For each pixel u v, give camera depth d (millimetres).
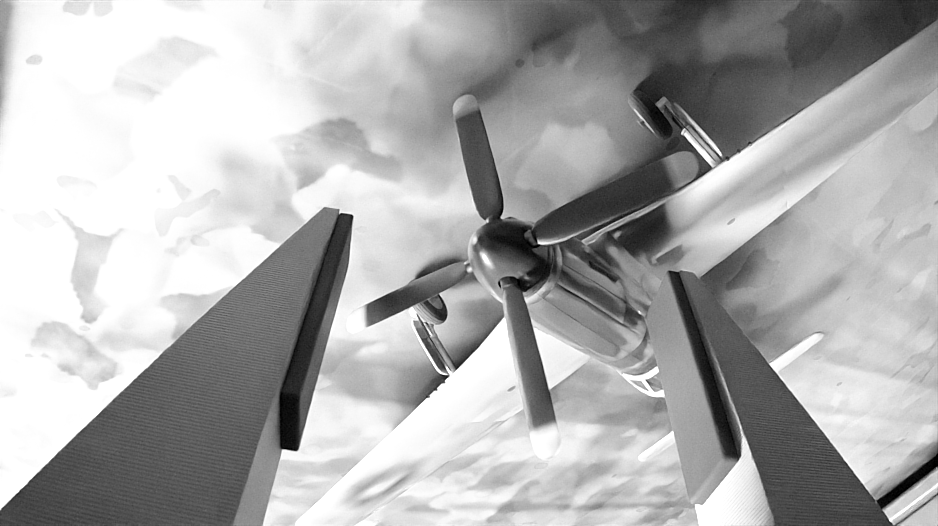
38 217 90
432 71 92
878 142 129
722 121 114
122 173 89
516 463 180
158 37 78
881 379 223
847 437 256
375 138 97
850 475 62
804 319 172
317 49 85
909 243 162
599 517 227
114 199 92
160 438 52
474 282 125
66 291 100
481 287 126
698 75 105
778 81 110
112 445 50
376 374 136
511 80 97
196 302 109
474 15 88
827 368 199
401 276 119
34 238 92
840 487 60
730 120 114
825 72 112
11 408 114
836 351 193
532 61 95
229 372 59
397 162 102
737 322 162
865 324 187
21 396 113
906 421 271
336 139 96
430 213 110
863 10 104
